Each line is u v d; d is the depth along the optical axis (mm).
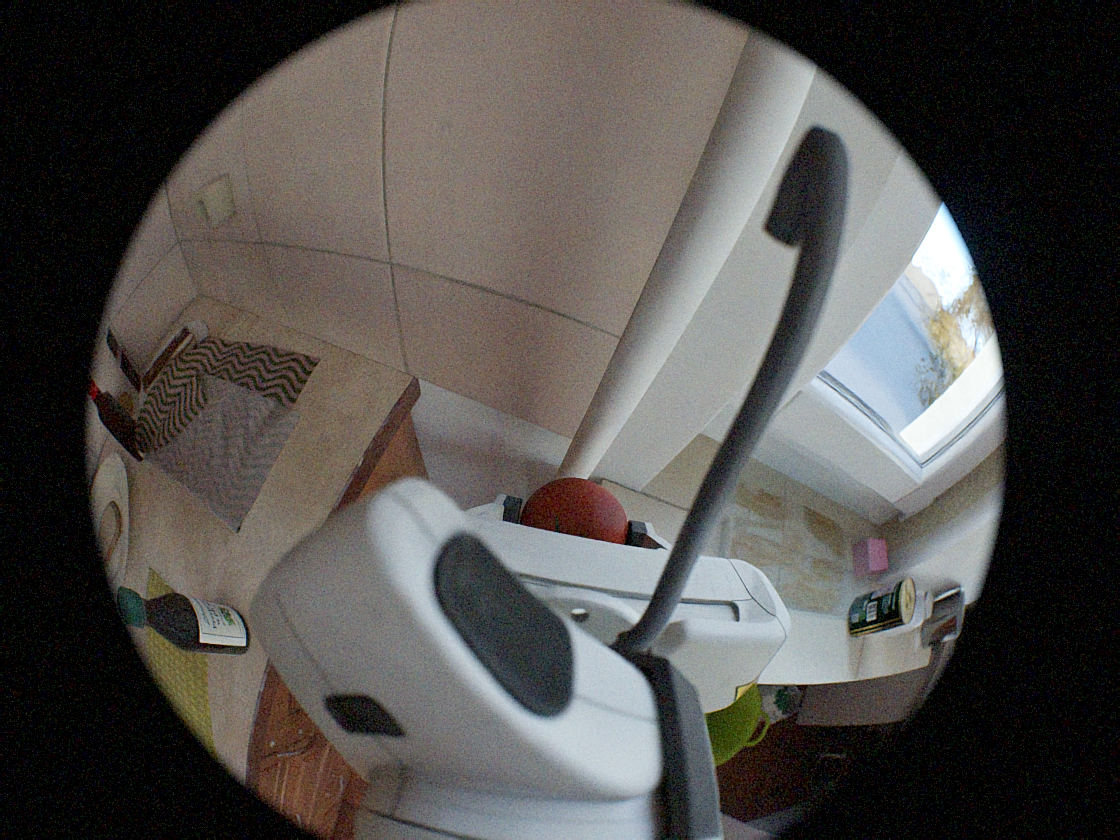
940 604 319
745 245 155
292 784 215
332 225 220
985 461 181
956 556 236
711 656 97
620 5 50
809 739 801
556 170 153
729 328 206
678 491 428
